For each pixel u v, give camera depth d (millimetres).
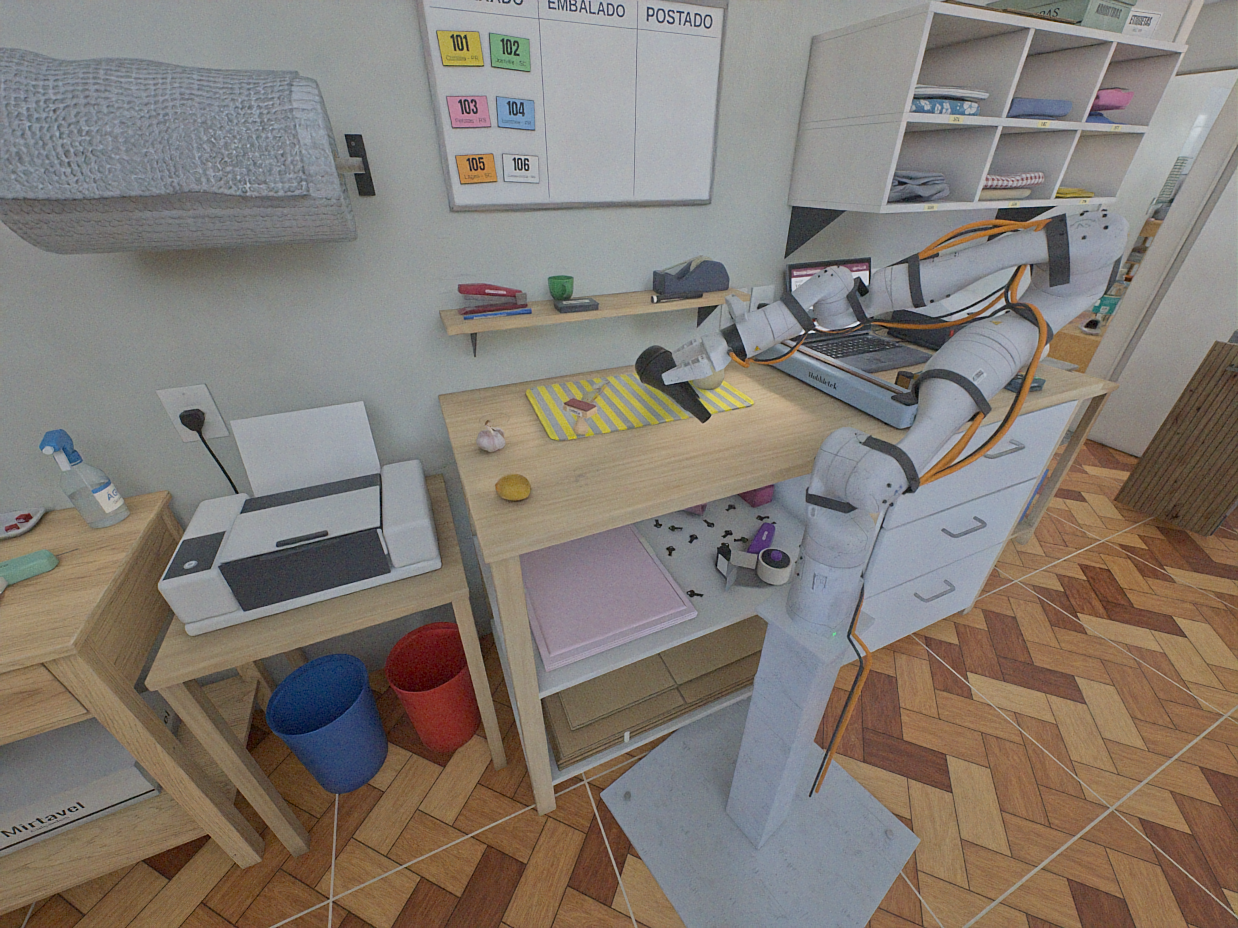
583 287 1214
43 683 732
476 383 1220
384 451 1207
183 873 1087
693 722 1371
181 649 817
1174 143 5056
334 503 951
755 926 1002
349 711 1104
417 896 1053
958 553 1409
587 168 1078
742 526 1399
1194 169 2269
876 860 1098
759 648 1358
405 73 891
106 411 947
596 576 1204
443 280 1079
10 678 710
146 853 973
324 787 1212
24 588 801
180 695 806
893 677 1506
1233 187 2152
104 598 795
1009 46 1060
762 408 1121
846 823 1160
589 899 1049
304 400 1080
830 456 644
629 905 1040
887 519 1165
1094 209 1887
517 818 1179
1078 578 1871
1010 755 1306
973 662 1552
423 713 1195
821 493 684
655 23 1001
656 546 1325
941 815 1185
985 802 1209
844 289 803
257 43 800
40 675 725
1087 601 1771
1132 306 2560
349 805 1203
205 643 828
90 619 756
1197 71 4321
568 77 985
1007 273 1857
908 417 1009
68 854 970
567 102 1004
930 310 1457
